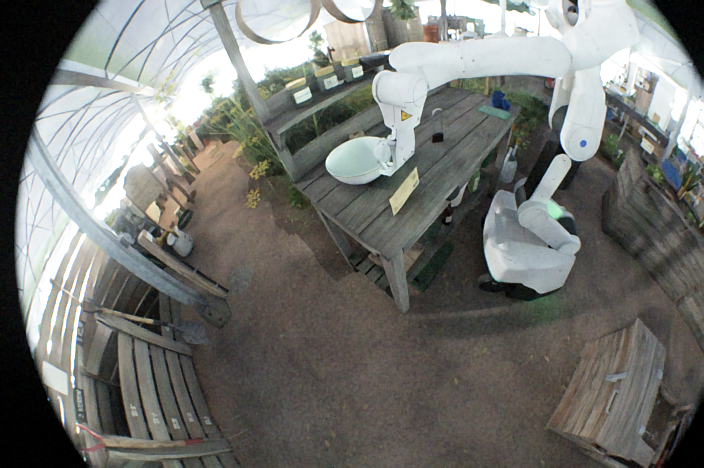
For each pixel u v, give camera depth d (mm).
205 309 1190
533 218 763
